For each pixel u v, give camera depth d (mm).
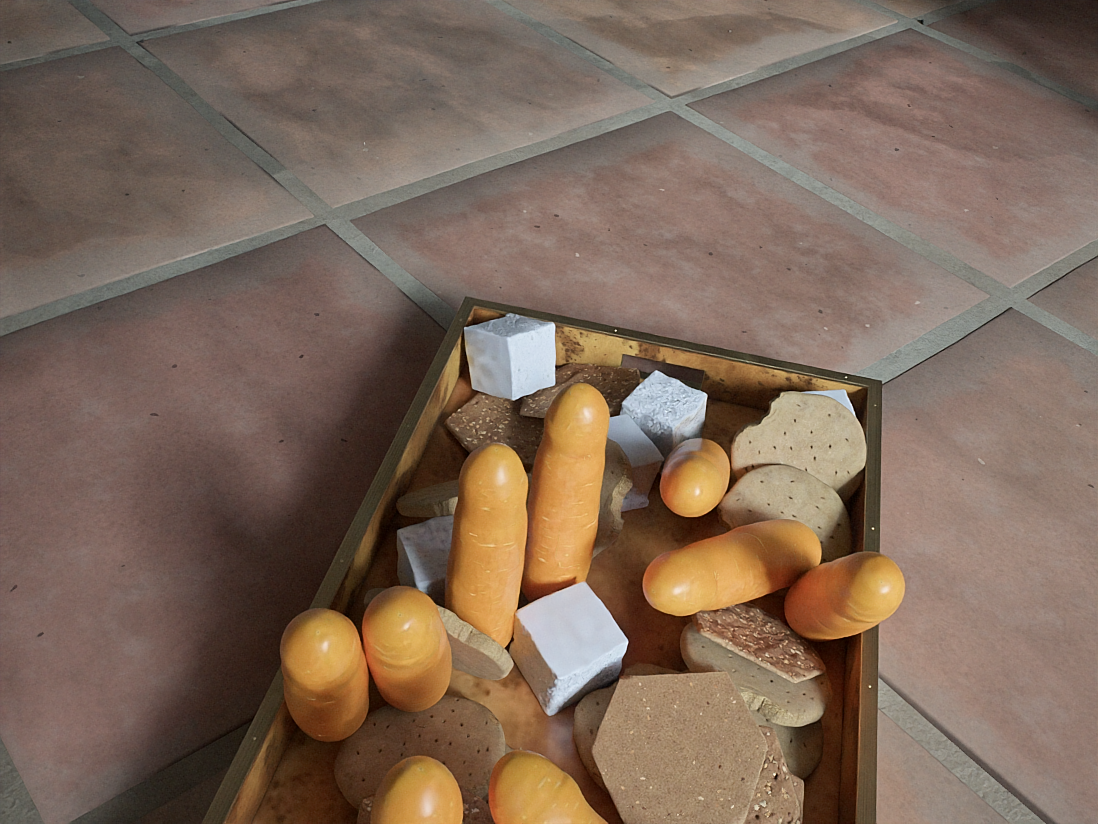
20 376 816
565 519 621
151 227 968
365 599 605
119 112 1113
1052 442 842
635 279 964
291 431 793
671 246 1006
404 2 1364
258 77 1191
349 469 770
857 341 920
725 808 560
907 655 685
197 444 777
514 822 429
